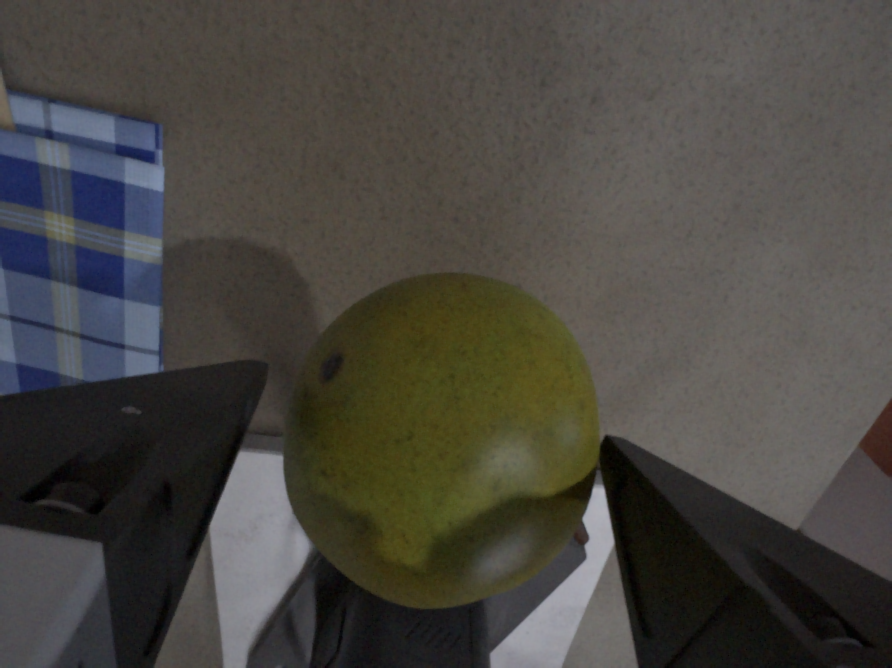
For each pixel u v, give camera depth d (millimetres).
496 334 99
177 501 69
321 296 259
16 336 264
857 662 60
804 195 235
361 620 285
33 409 71
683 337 269
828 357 274
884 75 212
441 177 232
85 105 219
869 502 1247
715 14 203
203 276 255
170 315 264
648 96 217
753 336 269
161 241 240
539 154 228
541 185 234
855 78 213
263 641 352
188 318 265
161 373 93
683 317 264
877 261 249
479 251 248
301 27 206
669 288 257
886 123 221
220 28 206
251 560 327
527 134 224
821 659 59
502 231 244
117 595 55
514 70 212
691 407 289
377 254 249
